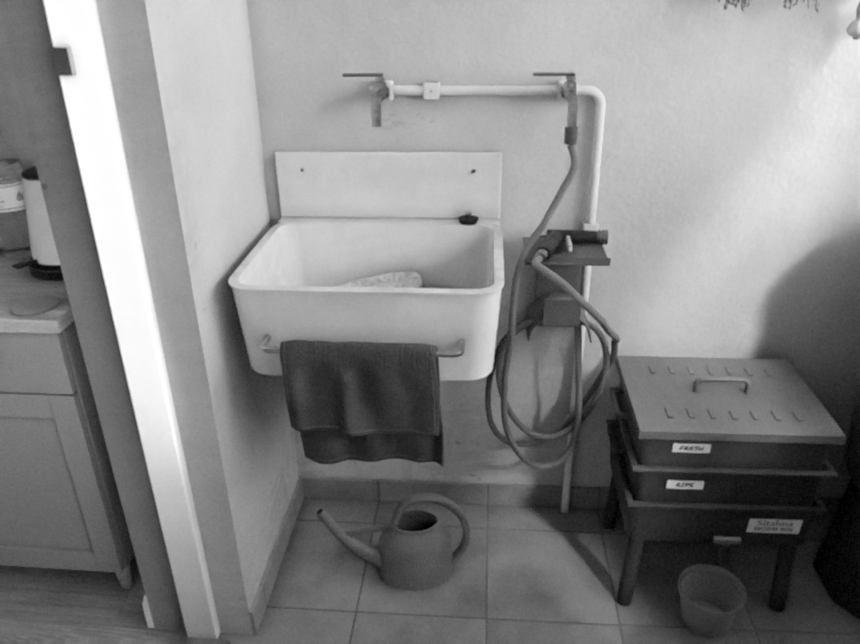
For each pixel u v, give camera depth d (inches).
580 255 59.34
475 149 62.29
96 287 49.65
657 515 60.84
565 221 64.50
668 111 59.65
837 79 57.48
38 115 44.59
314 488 79.78
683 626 63.97
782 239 63.66
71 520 63.26
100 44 42.02
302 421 52.92
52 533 64.16
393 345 50.25
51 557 65.09
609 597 67.12
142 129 44.50
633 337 69.02
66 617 65.70
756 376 64.19
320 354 50.60
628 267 65.95
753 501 59.90
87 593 68.27
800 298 65.96
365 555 68.11
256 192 62.39
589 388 71.86
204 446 55.01
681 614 64.33
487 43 58.42
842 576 64.84
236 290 52.01
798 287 65.51
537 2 56.78
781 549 62.72
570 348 70.06
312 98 61.43
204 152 50.61
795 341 67.89
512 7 57.08
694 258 65.08
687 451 58.10
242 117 58.31
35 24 42.16
